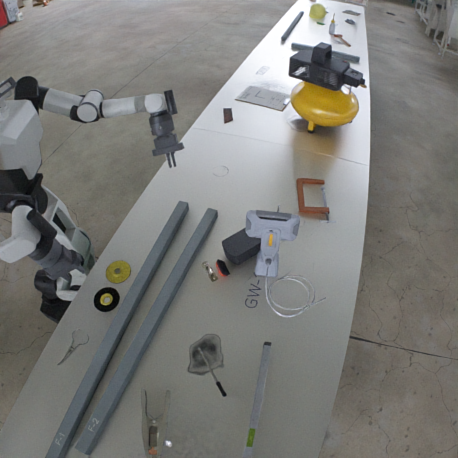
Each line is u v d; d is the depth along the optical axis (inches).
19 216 28.58
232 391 35.58
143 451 30.88
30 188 44.51
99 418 31.98
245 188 56.51
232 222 51.88
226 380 36.49
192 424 33.09
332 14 133.55
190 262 46.40
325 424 32.06
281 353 38.32
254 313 42.04
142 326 39.72
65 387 35.64
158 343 39.81
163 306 41.47
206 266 46.26
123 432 32.31
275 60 91.71
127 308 41.37
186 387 36.06
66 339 40.00
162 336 40.42
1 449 29.14
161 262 47.68
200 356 38.59
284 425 32.49
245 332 40.41
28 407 33.41
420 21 254.63
